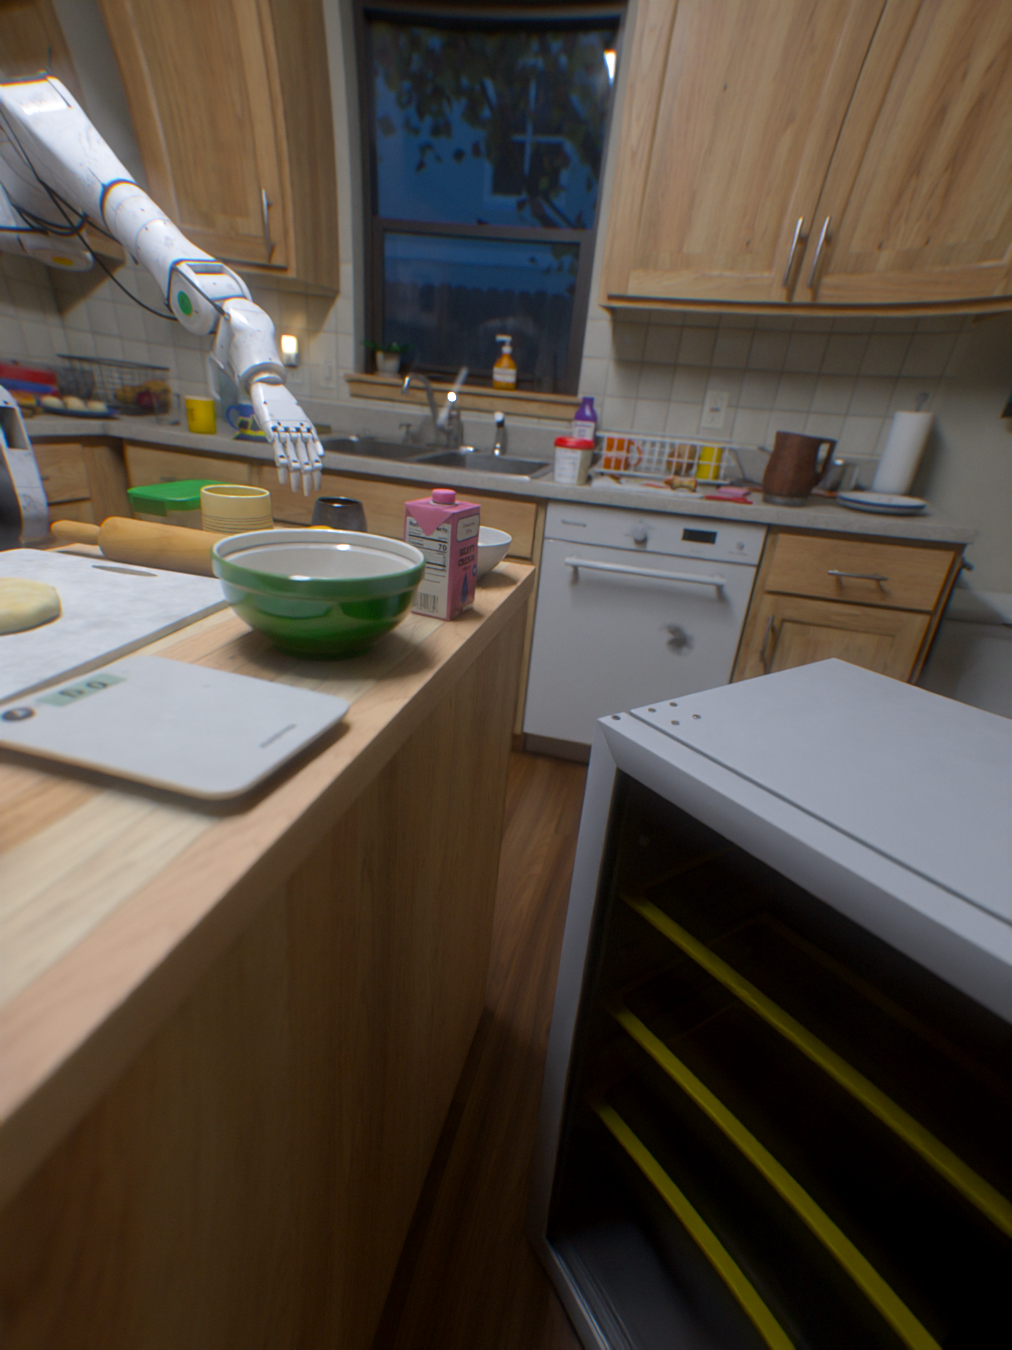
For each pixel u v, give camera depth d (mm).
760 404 2387
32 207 1352
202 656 687
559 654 2228
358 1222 830
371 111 2478
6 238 1409
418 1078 997
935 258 1912
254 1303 586
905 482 2237
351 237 2511
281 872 457
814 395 2343
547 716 2318
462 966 1169
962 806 674
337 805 523
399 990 816
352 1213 799
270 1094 527
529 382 2621
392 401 2675
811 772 707
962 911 536
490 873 1274
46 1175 329
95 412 2277
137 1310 429
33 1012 323
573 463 2009
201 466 2280
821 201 1916
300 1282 679
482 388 2556
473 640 824
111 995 331
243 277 2649
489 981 1546
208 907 384
